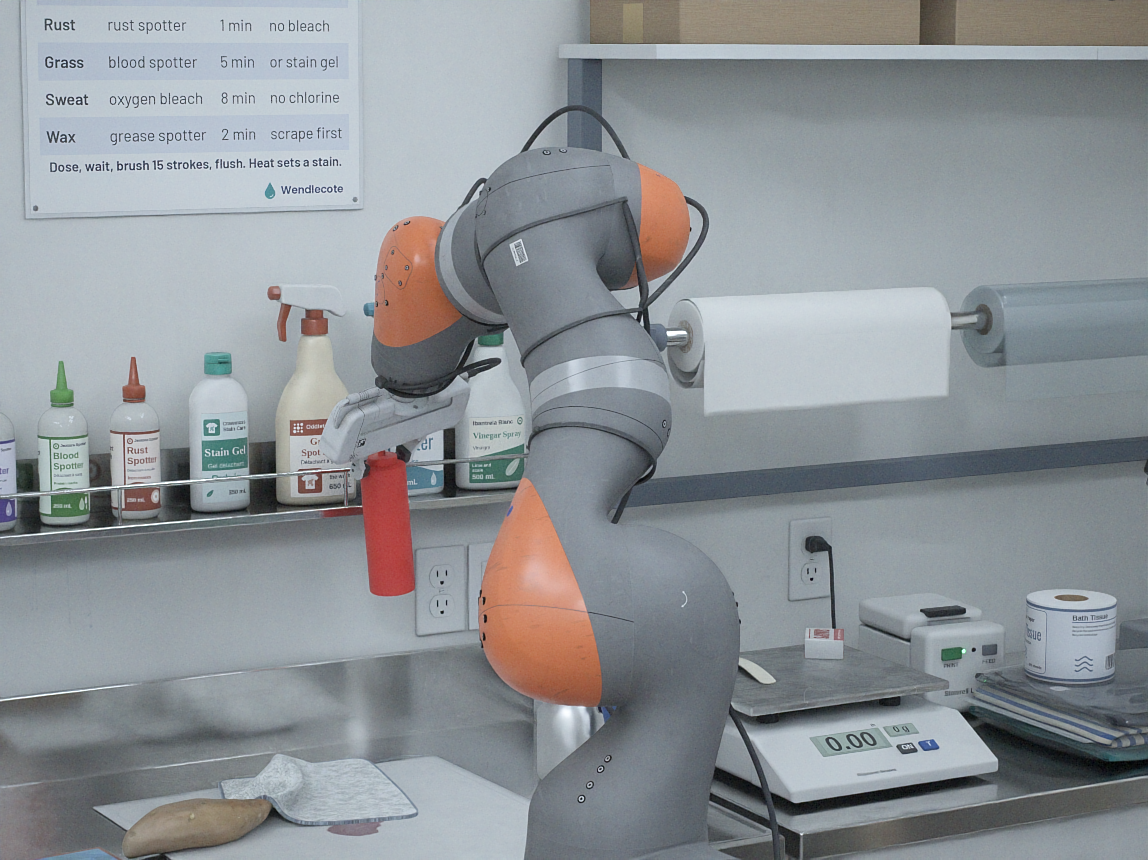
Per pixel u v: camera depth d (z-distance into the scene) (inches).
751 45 128.07
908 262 146.70
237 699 130.05
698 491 138.57
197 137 125.92
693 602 96.30
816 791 121.86
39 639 125.48
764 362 131.89
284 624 131.44
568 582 95.80
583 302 100.72
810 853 118.24
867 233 145.15
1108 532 155.99
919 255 146.99
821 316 133.36
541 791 98.95
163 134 125.10
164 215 125.81
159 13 124.26
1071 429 153.68
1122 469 155.89
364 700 133.38
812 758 123.60
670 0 126.93
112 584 126.88
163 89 124.82
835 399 134.23
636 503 136.86
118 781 125.87
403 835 117.18
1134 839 128.38
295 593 131.52
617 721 99.32
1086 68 150.92
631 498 136.68
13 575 124.48
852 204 144.44
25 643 125.18
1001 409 151.06
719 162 140.08
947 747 126.65
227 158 126.77
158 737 128.32
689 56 126.50
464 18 131.98
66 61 122.42
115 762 127.42
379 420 121.37
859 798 123.27
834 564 146.87
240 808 115.77
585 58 131.74
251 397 129.09
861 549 147.61
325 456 127.59
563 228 101.69
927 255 147.25
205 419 124.89
